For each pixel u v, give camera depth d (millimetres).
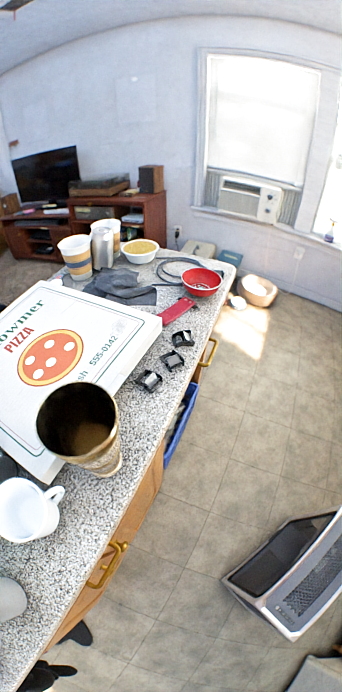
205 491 1143
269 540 928
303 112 886
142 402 432
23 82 1143
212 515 1066
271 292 1969
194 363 484
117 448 295
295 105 869
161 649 649
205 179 1691
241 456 1241
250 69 765
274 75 735
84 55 893
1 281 2404
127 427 405
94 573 427
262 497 1097
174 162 1633
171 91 1107
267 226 1731
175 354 486
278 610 453
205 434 1329
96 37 718
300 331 1786
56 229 2078
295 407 1395
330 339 1733
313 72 573
